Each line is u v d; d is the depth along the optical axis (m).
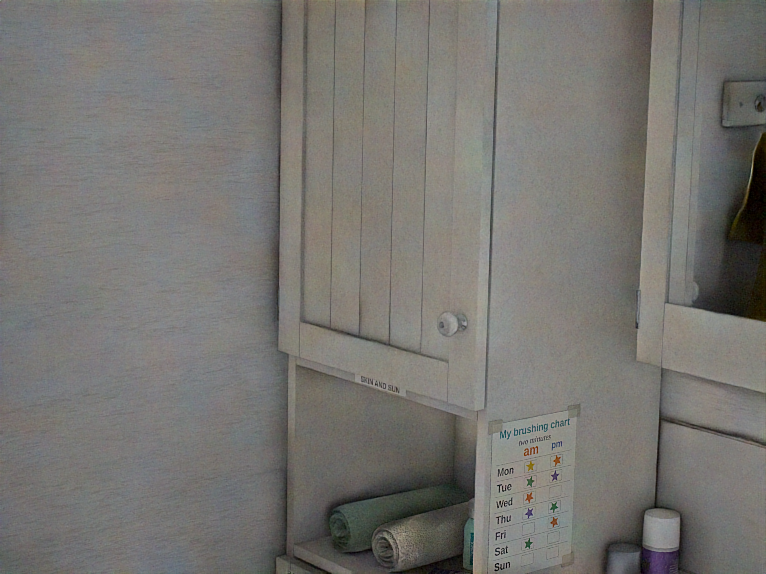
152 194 2.214
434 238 2.075
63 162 2.123
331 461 2.434
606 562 2.231
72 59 2.110
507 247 2.027
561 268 2.092
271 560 2.435
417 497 2.444
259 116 2.305
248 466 2.383
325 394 2.408
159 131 2.207
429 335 2.100
